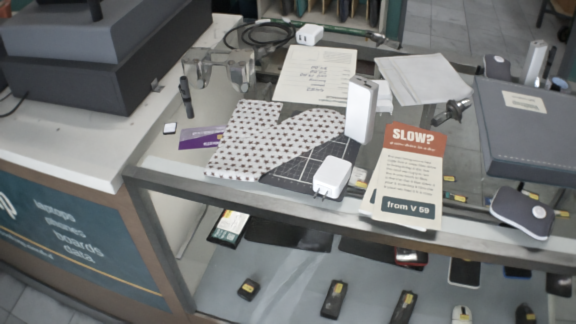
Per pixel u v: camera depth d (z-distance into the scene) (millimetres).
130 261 915
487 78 787
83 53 711
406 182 629
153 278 941
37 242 1084
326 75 845
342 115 749
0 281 1506
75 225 886
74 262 1072
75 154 695
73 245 981
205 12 968
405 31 2963
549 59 819
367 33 924
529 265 545
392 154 672
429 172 642
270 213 624
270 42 929
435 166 651
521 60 2729
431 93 796
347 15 2092
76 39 691
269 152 683
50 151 702
